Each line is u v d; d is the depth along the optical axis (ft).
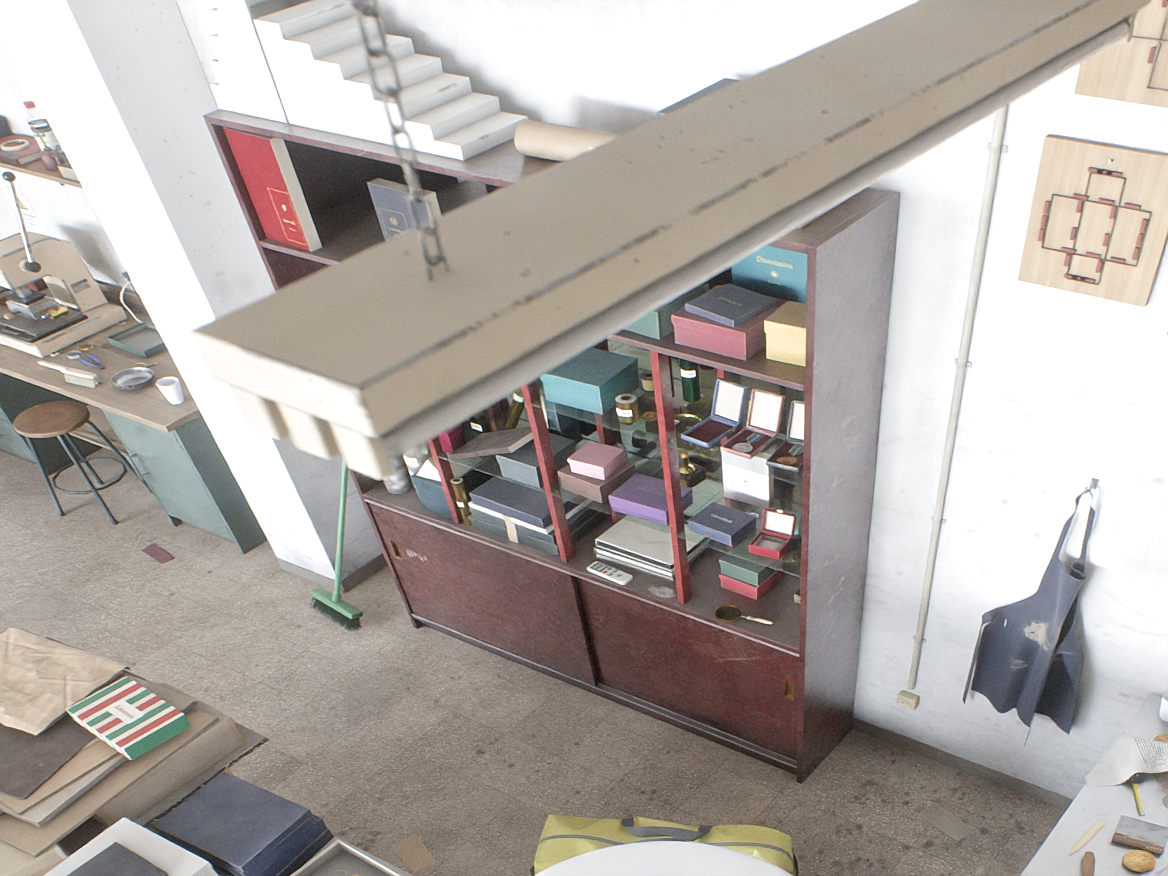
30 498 18.665
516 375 3.004
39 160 15.307
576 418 12.485
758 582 12.271
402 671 15.607
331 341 2.701
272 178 10.549
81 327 16.826
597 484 11.765
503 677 15.468
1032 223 8.304
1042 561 10.837
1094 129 7.669
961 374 9.619
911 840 13.391
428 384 2.709
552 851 12.181
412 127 9.385
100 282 17.725
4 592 17.027
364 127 9.653
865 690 13.862
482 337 2.767
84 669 10.938
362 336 2.714
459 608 15.114
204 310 12.913
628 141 3.498
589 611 13.671
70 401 17.323
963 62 3.893
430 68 9.663
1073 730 12.477
